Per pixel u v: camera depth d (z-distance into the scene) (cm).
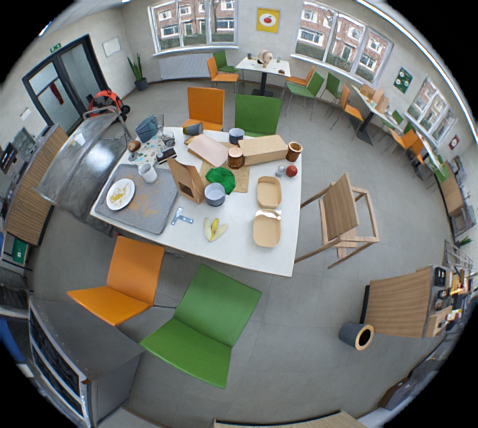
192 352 54.7
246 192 81.1
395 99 158.7
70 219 153.4
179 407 70.8
